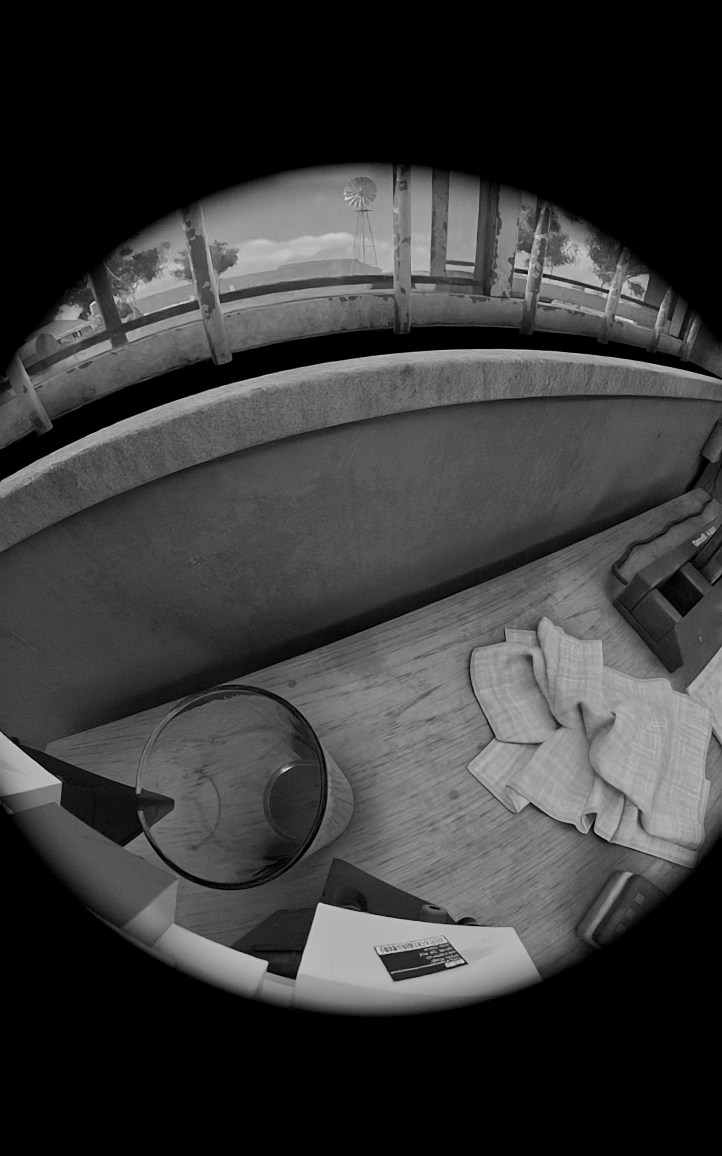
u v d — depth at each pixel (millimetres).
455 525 312
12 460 130
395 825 202
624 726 197
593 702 202
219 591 248
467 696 261
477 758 228
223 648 301
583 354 208
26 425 160
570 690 217
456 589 407
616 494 414
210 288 130
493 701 252
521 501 327
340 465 213
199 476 175
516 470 287
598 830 179
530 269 181
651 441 350
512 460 275
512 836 190
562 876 167
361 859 187
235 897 166
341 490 228
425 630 302
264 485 200
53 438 137
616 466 358
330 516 242
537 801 200
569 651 254
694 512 421
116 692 278
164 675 292
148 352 177
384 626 306
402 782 221
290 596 288
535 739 225
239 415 140
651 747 191
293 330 211
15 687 207
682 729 217
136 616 226
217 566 230
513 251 205
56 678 227
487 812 203
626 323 299
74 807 59
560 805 198
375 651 290
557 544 443
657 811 177
